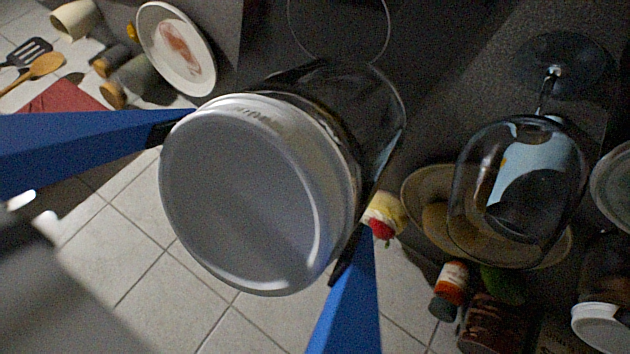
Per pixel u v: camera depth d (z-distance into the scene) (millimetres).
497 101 428
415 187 588
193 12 659
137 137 131
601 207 235
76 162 110
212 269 148
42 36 981
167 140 138
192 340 609
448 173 533
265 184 122
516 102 416
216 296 649
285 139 112
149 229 708
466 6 378
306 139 117
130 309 629
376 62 487
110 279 653
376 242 723
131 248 686
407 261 706
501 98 423
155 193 750
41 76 904
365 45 480
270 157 117
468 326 582
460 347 593
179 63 786
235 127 121
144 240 696
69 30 811
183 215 149
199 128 129
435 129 505
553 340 575
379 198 643
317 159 115
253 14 565
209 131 128
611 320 368
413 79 470
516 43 378
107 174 767
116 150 125
